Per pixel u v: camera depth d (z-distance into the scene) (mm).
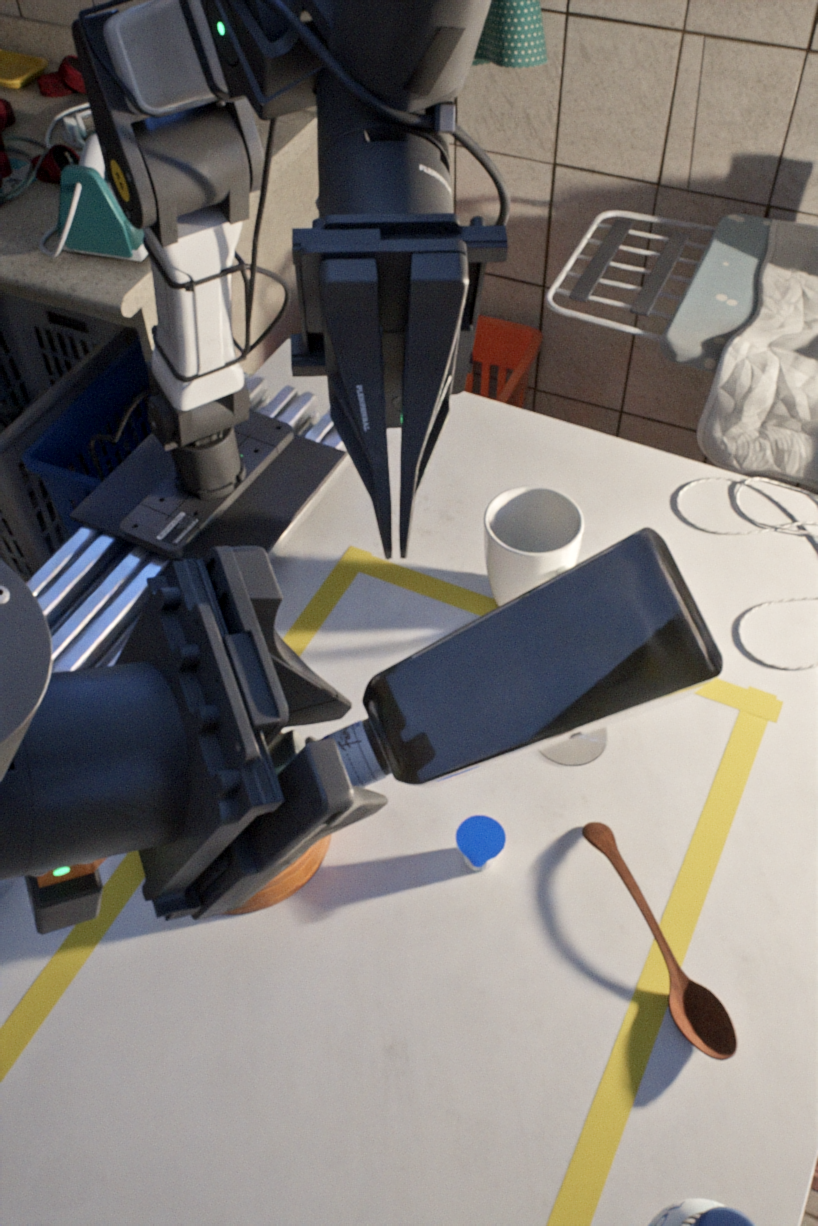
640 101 1447
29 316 2184
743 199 1482
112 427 2007
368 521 1069
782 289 1329
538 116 1522
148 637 327
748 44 1341
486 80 1516
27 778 283
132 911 808
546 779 873
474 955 779
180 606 318
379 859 831
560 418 1901
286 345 1261
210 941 791
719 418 1283
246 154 702
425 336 403
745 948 778
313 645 969
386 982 768
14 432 1864
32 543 2056
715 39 1353
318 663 956
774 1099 711
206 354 848
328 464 1057
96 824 297
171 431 931
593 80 1453
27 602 235
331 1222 671
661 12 1356
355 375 412
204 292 785
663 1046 735
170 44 574
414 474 431
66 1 1716
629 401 1811
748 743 891
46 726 291
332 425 1108
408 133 435
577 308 1723
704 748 889
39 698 226
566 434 1147
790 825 841
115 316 1427
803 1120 702
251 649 310
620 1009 752
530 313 1768
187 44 552
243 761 293
